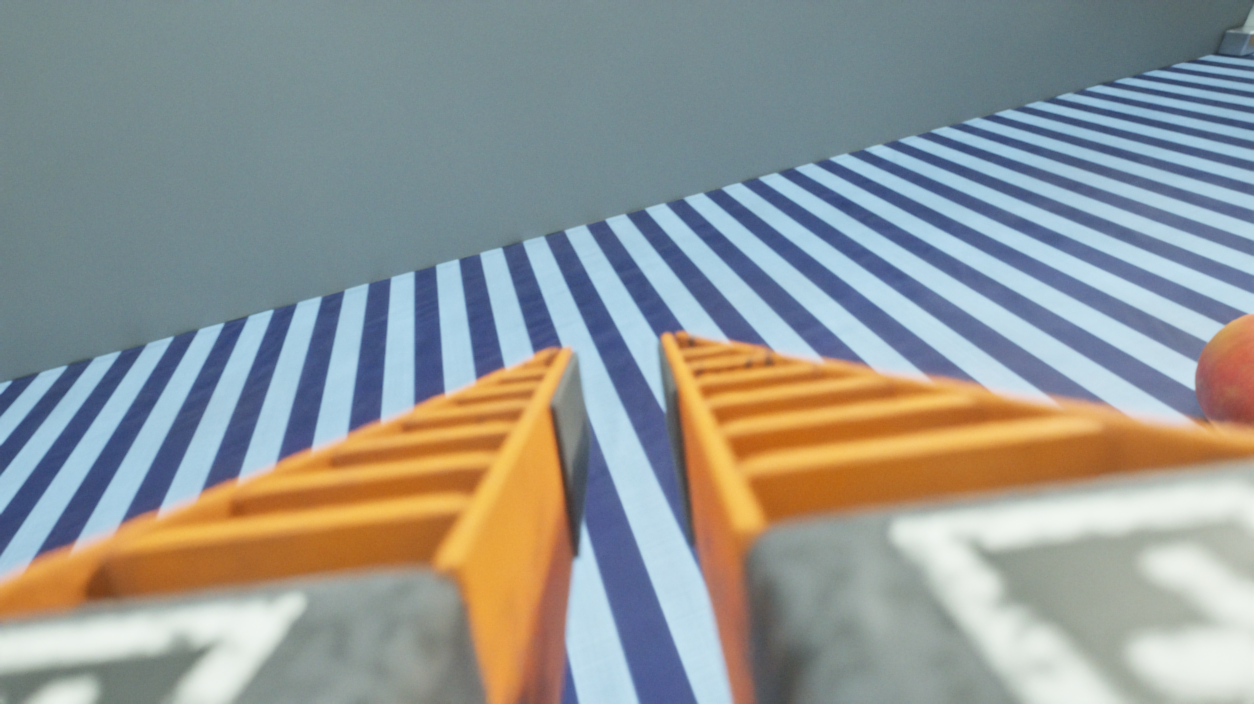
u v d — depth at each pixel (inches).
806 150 24.03
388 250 20.93
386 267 21.24
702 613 9.57
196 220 18.56
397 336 18.05
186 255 19.01
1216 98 23.72
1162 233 16.49
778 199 22.05
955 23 23.05
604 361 15.48
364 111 18.39
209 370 18.06
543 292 18.94
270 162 18.34
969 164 22.08
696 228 21.08
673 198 23.32
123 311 19.32
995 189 20.13
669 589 10.00
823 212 20.63
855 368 2.45
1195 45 27.46
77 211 17.47
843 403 2.27
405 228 20.71
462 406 2.94
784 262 18.24
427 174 19.97
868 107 23.85
